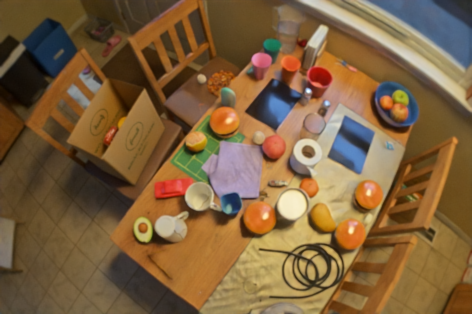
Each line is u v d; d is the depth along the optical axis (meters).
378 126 1.069
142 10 1.808
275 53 1.086
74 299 1.572
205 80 1.463
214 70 1.513
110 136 1.205
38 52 1.811
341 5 0.991
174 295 1.588
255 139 1.053
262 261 0.924
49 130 1.980
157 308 1.562
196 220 0.977
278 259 0.924
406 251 0.752
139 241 0.958
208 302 0.886
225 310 0.876
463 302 1.210
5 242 1.552
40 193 1.814
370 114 1.087
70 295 1.580
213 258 0.934
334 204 0.975
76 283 1.608
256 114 1.090
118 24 2.206
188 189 0.910
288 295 0.884
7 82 1.690
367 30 0.955
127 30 2.189
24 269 1.630
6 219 1.607
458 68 0.821
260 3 1.191
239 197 0.906
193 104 1.448
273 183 0.982
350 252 0.919
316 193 0.952
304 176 1.011
